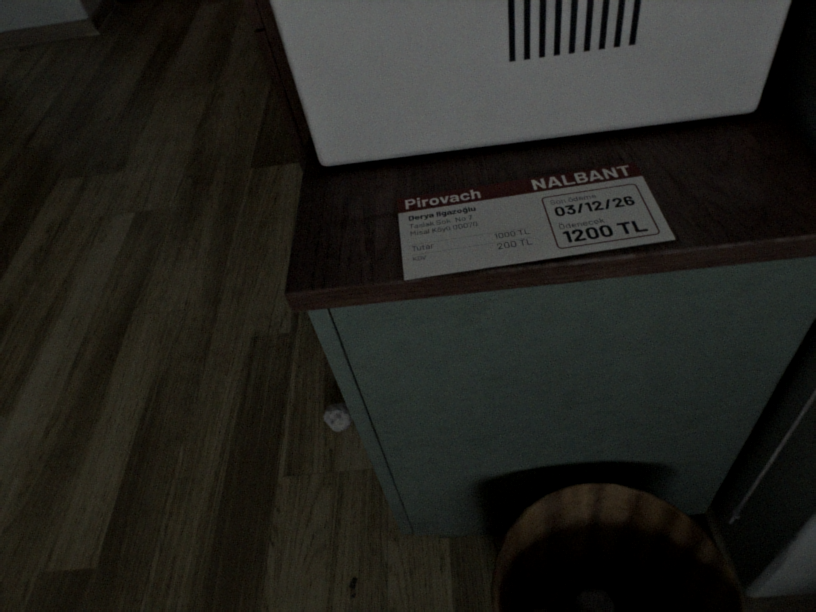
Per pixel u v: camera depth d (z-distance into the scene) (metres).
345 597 0.926
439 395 0.621
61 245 1.577
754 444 0.729
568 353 0.573
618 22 0.485
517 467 0.750
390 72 0.511
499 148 0.581
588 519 0.773
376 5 0.470
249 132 1.813
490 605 0.893
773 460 0.671
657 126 0.571
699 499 0.840
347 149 0.567
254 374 1.225
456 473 0.757
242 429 1.144
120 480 1.107
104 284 1.458
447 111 0.540
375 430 0.685
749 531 0.772
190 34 2.314
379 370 0.585
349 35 0.487
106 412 1.210
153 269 1.470
